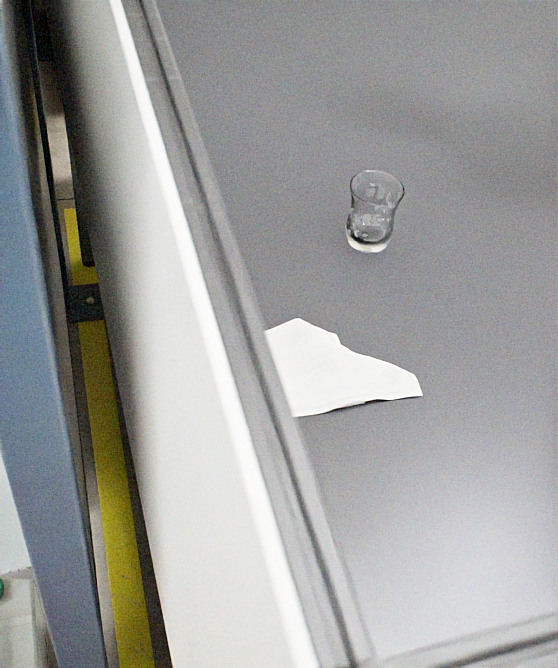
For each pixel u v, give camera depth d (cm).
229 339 36.9
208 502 43.4
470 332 125.7
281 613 29.6
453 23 183.9
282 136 148.9
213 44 164.1
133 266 64.2
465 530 104.1
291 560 30.8
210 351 36.4
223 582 42.4
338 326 122.4
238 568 37.2
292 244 131.8
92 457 188.2
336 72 164.5
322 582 30.9
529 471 111.3
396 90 163.8
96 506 180.8
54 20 131.0
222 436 36.1
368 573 98.5
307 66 164.3
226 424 34.7
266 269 127.4
